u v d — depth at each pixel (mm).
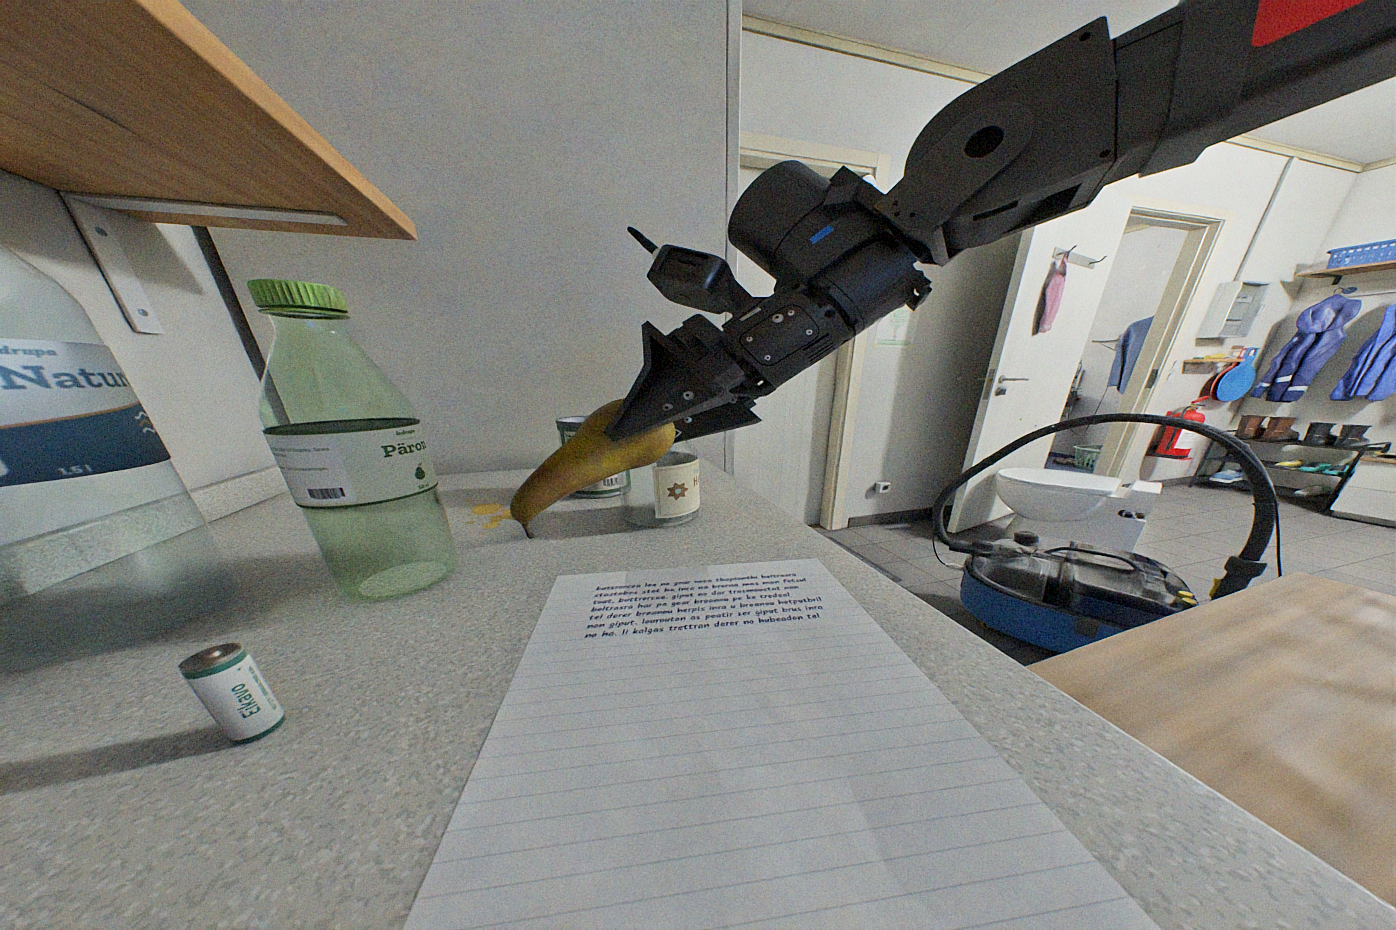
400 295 479
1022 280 1622
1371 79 141
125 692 172
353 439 205
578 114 462
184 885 106
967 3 1241
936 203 177
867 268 208
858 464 2070
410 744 146
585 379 572
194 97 205
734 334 230
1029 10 1267
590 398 583
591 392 580
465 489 475
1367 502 2162
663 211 521
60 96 204
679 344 190
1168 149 157
